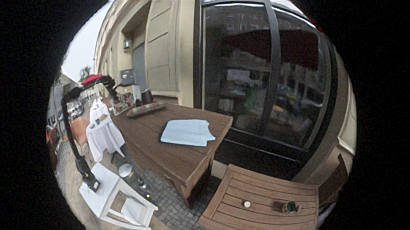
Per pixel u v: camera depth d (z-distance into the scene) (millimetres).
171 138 378
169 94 870
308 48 571
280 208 312
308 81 984
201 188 905
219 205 430
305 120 1163
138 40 1292
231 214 370
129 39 1197
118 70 1523
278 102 1758
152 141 392
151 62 893
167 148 360
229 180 581
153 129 481
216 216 369
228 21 1330
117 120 574
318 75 583
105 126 893
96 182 242
